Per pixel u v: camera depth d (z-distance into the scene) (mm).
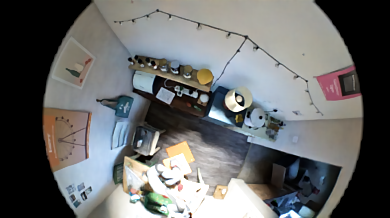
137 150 1246
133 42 555
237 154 2059
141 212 814
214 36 419
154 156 1819
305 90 429
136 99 1308
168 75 821
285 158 1803
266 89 728
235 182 1852
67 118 205
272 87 657
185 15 304
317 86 318
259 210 881
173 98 1162
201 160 1948
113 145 887
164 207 1023
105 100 669
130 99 1096
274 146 1267
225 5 210
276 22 185
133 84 1001
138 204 949
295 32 166
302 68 312
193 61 736
